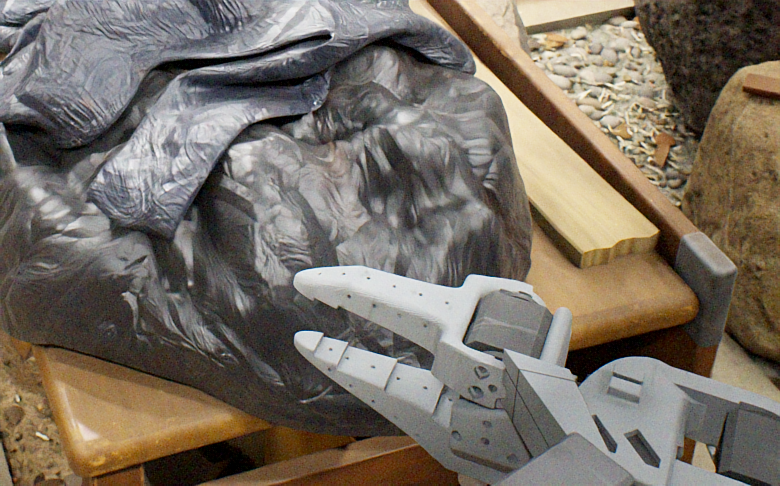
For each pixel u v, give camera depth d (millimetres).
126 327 1185
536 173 1410
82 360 1236
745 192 2018
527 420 499
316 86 1273
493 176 1229
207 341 1154
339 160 1218
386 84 1273
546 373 498
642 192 1367
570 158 1429
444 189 1211
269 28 1288
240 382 1156
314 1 1294
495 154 1234
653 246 1345
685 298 1296
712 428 532
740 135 2054
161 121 1252
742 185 2027
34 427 1973
